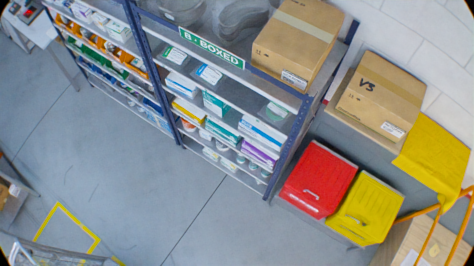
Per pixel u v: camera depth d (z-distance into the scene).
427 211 2.226
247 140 2.148
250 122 1.910
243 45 1.510
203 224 2.922
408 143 1.528
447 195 1.504
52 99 3.389
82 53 2.650
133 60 2.209
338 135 2.329
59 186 3.023
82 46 2.591
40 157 3.132
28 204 2.935
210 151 2.928
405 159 1.499
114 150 3.174
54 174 3.068
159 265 2.775
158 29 1.546
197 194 3.025
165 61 1.807
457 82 1.275
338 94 1.625
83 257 2.131
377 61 1.445
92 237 2.847
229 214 2.959
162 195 3.016
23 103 3.373
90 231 2.868
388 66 1.437
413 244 2.347
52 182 3.035
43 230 2.844
